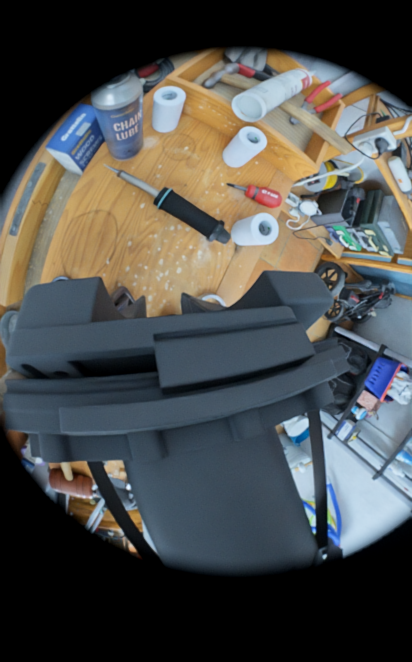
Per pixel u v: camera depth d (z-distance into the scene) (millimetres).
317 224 1123
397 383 1091
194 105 184
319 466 50
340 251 1291
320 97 243
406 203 468
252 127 197
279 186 318
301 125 283
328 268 1407
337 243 1260
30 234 179
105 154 186
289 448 1739
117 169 205
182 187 257
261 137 208
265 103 156
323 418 1829
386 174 393
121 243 246
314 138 287
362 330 1829
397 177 387
